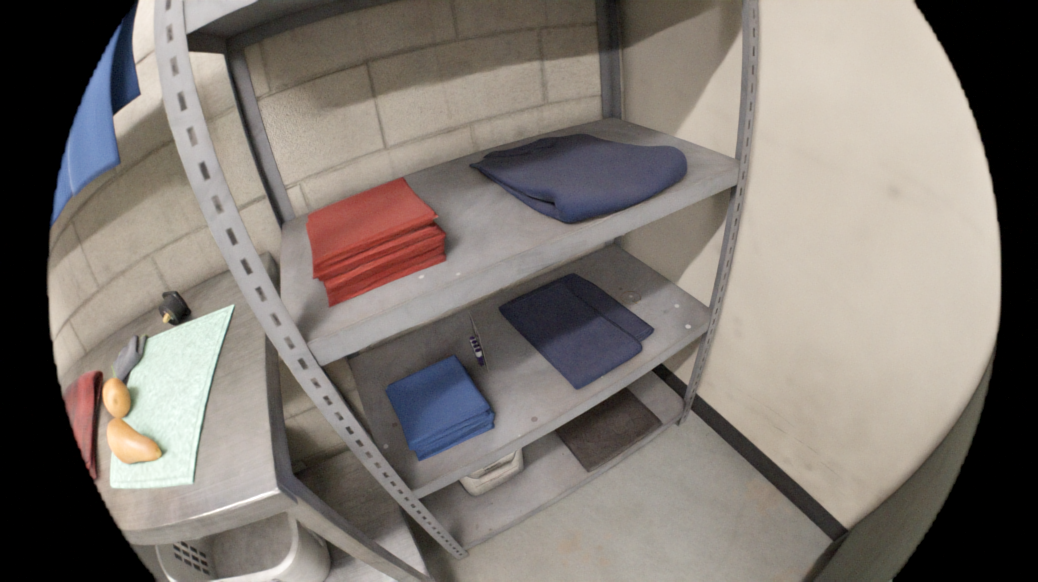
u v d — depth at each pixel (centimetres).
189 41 29.8
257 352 50.8
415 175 84.4
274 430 40.7
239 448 37.1
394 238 51.7
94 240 48.5
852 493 71.9
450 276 52.4
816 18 48.1
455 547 92.7
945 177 36.8
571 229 58.5
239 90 57.7
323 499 97.9
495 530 98.9
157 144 52.1
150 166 52.9
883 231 54.1
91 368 48.3
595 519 106.9
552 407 83.5
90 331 53.2
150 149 51.5
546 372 91.6
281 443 40.9
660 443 125.2
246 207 70.0
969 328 36.5
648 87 96.0
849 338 68.2
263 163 67.5
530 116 94.8
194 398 42.9
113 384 36.8
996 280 25.8
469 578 94.5
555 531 105.3
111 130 26.7
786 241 77.5
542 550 100.6
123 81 27.4
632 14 87.6
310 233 53.2
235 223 33.4
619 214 61.2
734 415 112.9
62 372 43.6
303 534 71.7
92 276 50.6
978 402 26.6
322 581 75.8
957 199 35.3
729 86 74.4
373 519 93.3
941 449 40.0
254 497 32.0
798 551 81.4
